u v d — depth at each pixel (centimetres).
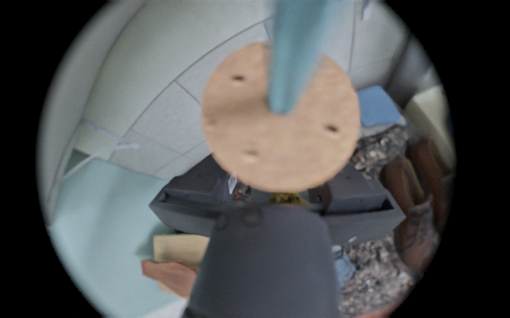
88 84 12.1
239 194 41.4
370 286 16.6
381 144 26.3
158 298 28.4
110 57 12.8
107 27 6.2
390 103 23.6
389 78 27.7
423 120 19.3
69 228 16.3
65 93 6.4
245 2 12.5
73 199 20.1
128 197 38.0
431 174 14.3
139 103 23.0
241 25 15.8
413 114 22.4
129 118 25.1
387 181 21.3
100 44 7.5
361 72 26.3
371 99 26.2
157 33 13.3
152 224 42.6
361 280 18.4
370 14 12.1
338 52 21.3
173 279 20.1
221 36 16.9
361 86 31.2
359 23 14.5
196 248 27.2
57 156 10.6
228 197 8.9
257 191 38.9
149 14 10.3
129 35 11.6
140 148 35.4
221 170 9.1
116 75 15.9
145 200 44.2
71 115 11.1
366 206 5.2
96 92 16.2
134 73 17.3
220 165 9.6
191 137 38.2
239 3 12.5
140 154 37.8
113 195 33.0
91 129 22.2
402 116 24.3
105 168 33.0
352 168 7.5
